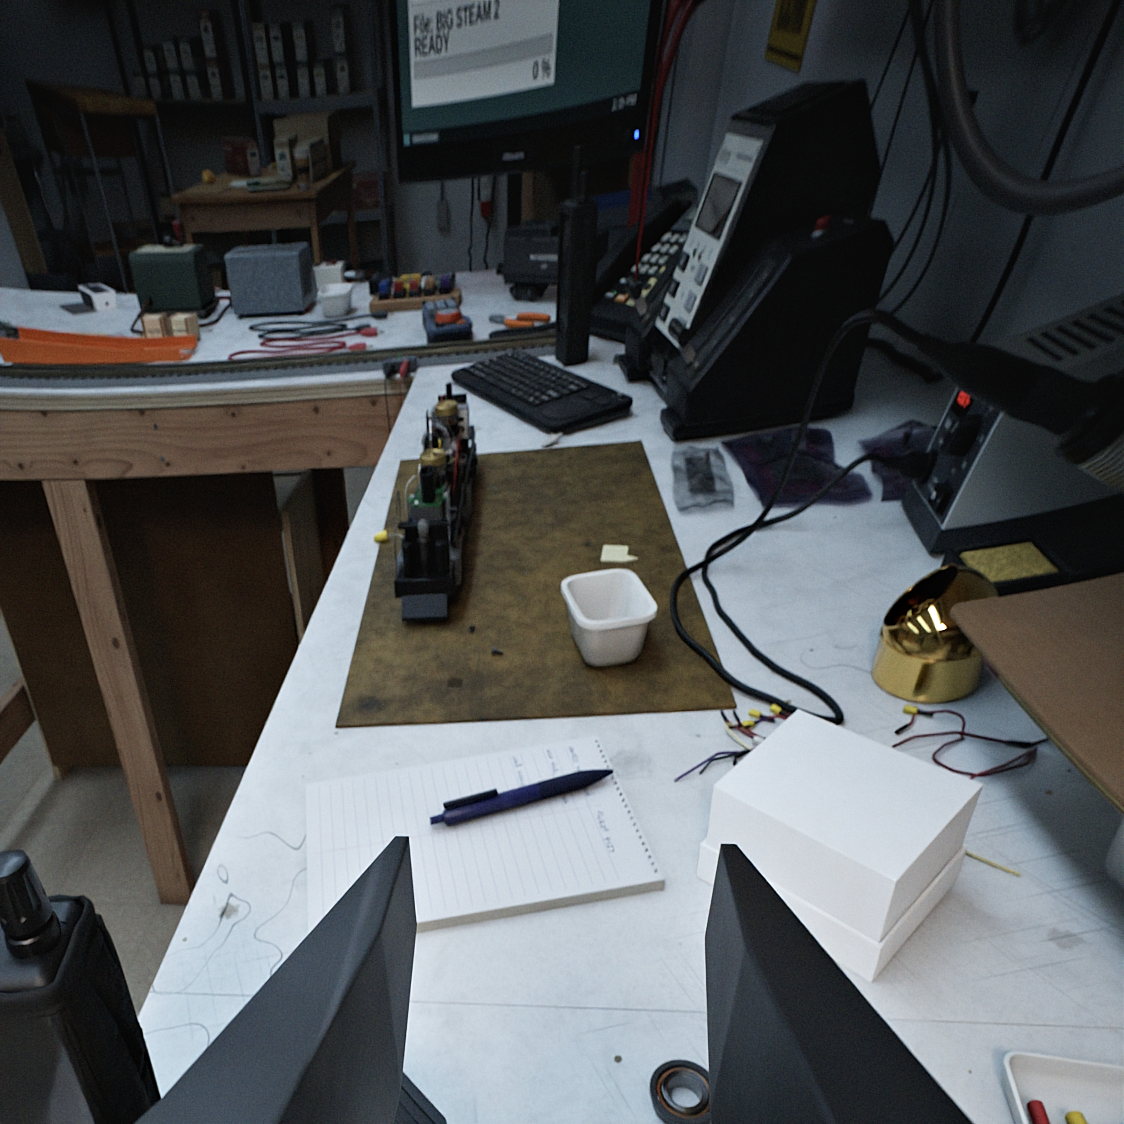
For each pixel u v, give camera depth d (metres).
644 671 0.692
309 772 0.640
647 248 1.538
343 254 7.000
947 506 0.772
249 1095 0.061
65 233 6.767
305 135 5.104
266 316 1.879
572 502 0.963
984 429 0.747
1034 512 0.761
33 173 7.035
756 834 0.477
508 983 0.476
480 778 0.603
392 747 0.654
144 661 2.305
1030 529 0.767
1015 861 0.508
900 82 1.455
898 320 0.620
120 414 1.530
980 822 0.534
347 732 0.675
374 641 0.771
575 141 1.633
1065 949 0.459
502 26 1.610
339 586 0.869
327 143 5.102
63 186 6.642
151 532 2.113
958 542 0.776
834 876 0.448
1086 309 0.786
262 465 1.544
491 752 0.638
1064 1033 0.423
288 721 0.694
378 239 6.919
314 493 2.294
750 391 1.037
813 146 1.017
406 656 0.746
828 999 0.065
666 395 1.116
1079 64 1.032
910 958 0.464
